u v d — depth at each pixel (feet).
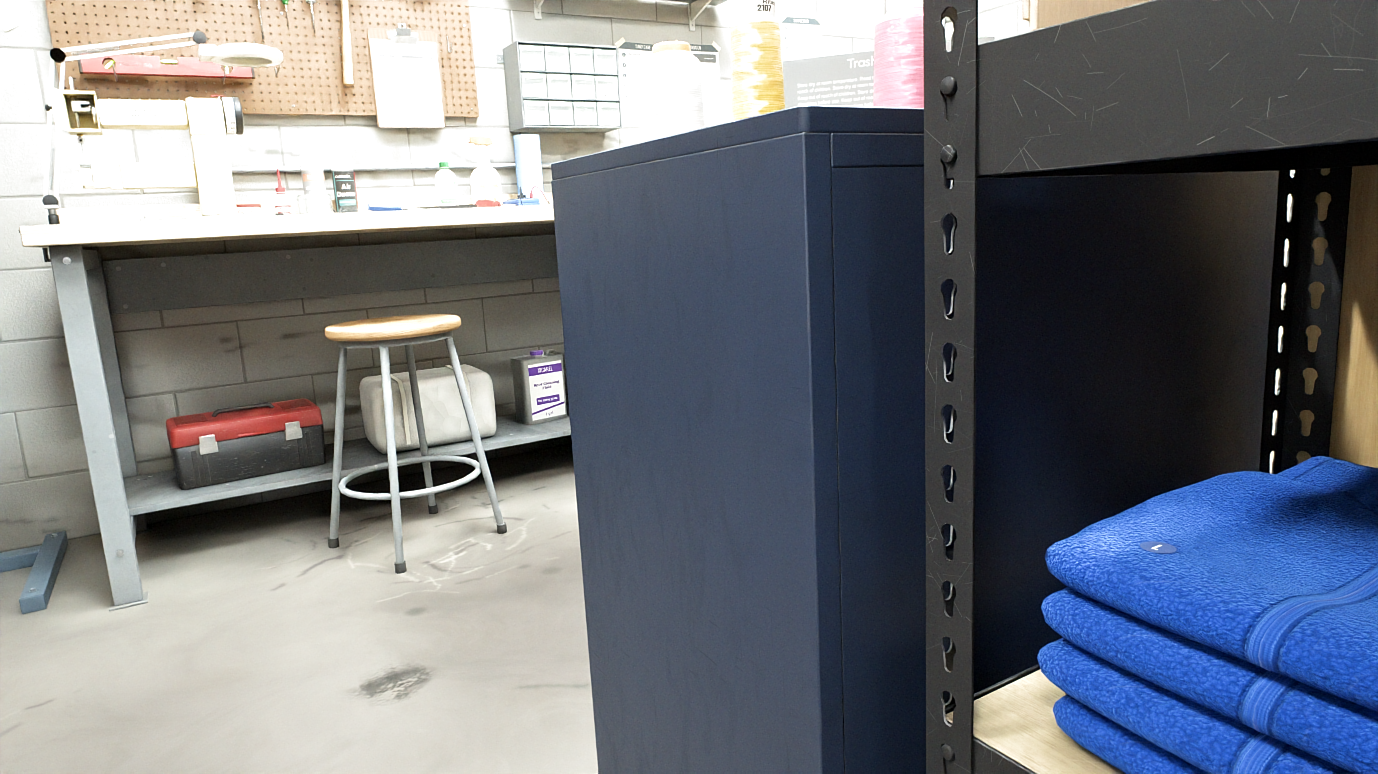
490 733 4.774
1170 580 1.517
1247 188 2.583
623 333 2.515
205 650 5.954
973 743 1.785
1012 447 2.164
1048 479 2.257
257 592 6.914
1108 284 2.285
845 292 1.816
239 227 6.693
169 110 6.977
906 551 2.012
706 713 2.398
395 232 9.713
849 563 1.921
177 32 8.341
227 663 5.749
